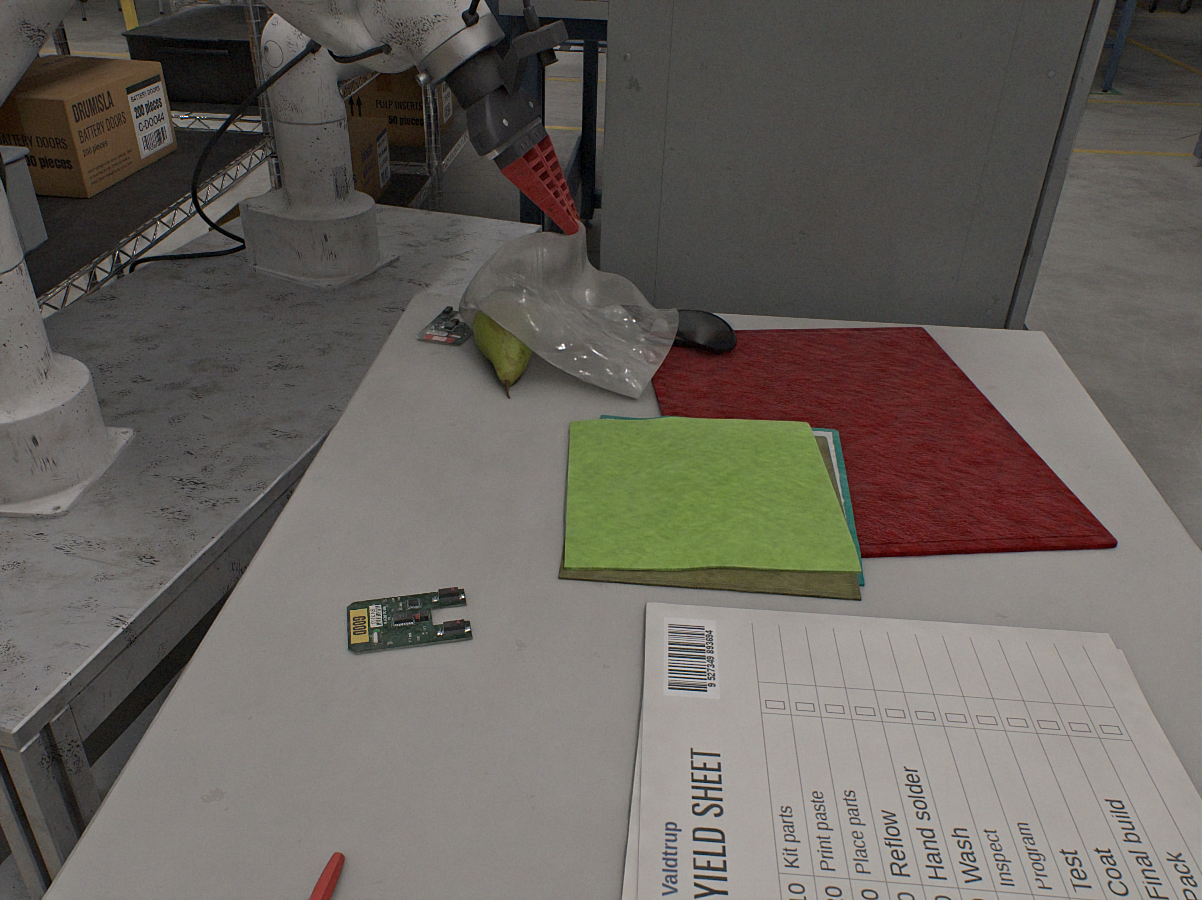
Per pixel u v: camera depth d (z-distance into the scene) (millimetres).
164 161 1776
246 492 799
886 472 762
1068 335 2839
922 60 930
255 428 883
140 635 685
